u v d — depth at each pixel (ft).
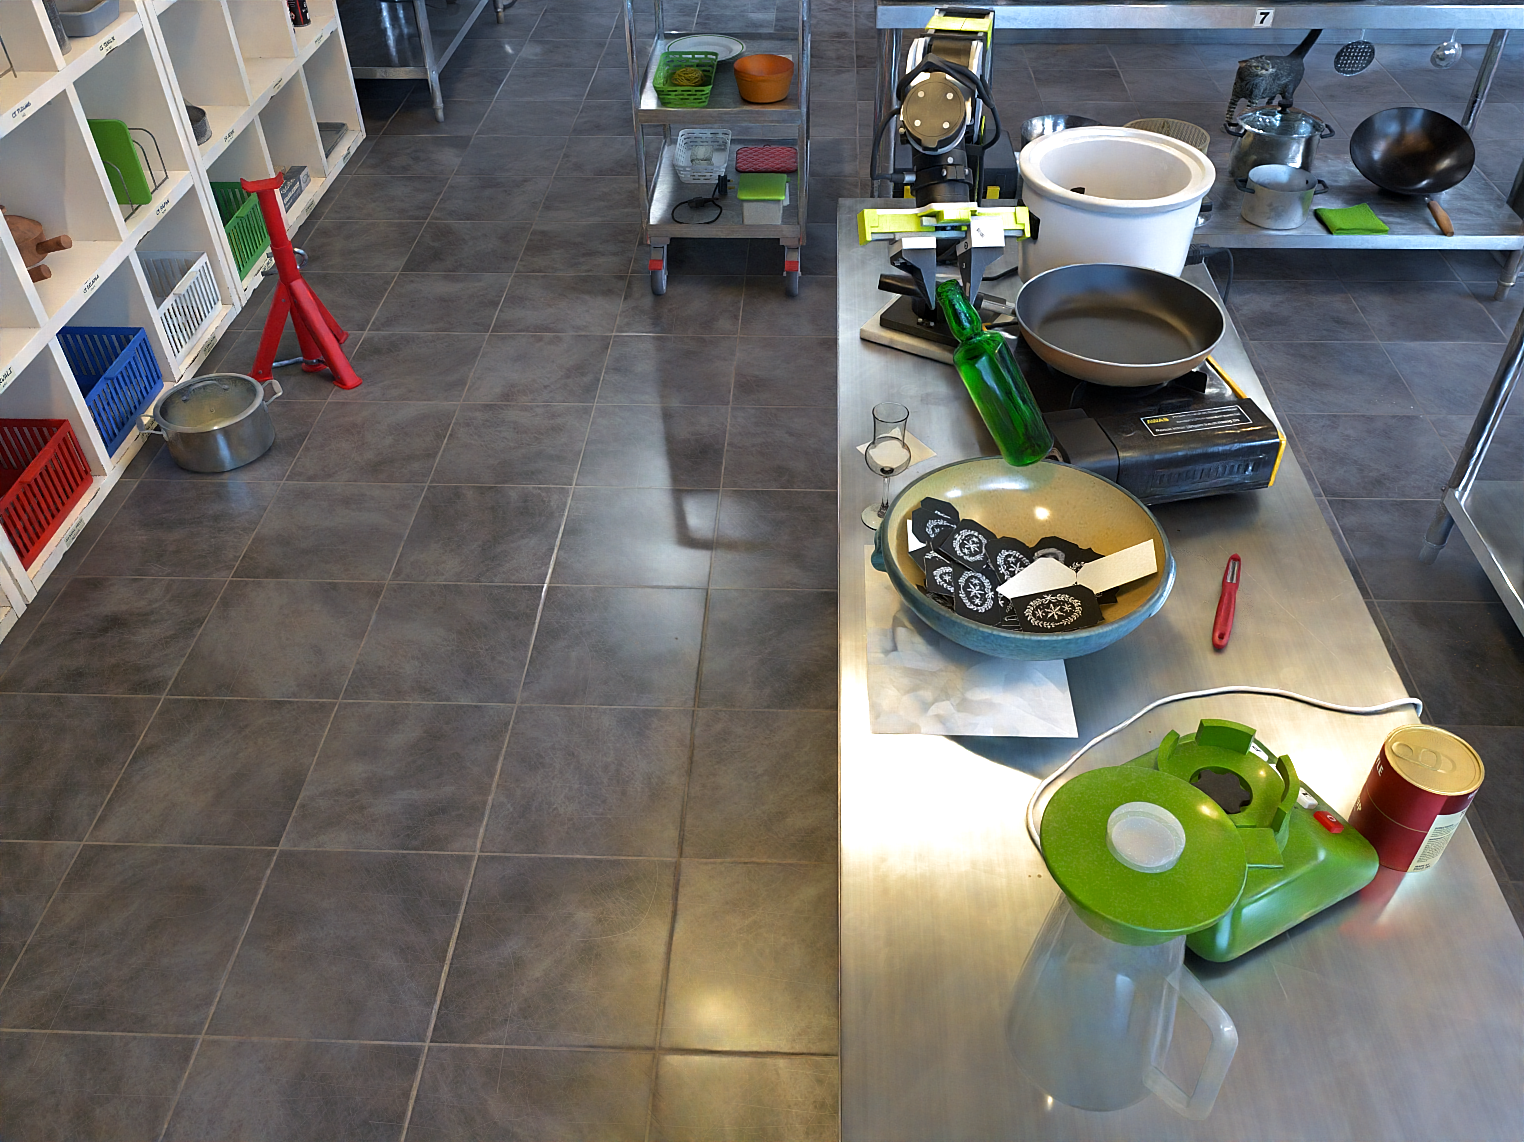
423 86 15.976
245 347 11.153
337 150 14.172
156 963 6.489
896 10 9.940
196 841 7.073
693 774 7.394
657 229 11.369
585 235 12.737
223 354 11.068
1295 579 4.705
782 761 7.461
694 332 11.252
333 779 7.400
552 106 15.403
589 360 10.914
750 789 7.304
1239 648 4.432
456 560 8.899
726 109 10.623
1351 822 3.812
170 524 9.251
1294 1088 3.221
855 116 15.037
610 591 8.628
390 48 15.137
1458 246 11.131
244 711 7.822
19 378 8.969
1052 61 16.371
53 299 8.997
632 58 10.374
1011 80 15.872
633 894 6.770
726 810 7.191
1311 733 4.129
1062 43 16.857
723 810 7.191
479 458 9.831
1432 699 7.772
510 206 13.274
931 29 4.566
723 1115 5.846
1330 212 11.353
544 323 11.407
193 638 8.327
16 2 8.531
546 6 18.375
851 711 4.229
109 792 7.348
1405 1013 3.374
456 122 15.053
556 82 16.023
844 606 4.624
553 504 9.375
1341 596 4.631
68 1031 6.208
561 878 6.853
